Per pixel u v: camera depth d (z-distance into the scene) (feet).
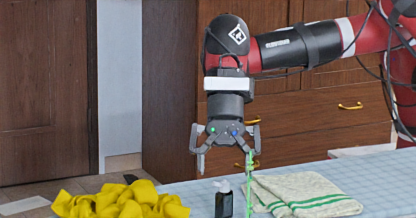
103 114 16.899
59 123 16.647
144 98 16.985
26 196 16.261
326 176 8.977
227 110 8.185
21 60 16.164
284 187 8.447
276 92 15.884
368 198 8.562
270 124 15.977
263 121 15.917
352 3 16.051
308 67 8.956
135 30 16.764
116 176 17.042
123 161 17.211
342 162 9.276
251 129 8.257
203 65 8.451
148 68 16.729
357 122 16.575
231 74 8.257
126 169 17.266
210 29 8.383
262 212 8.268
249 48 8.415
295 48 8.851
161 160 16.689
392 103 8.510
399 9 8.494
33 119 16.466
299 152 16.296
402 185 8.820
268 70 8.936
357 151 11.246
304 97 16.093
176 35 15.752
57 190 16.490
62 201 8.174
